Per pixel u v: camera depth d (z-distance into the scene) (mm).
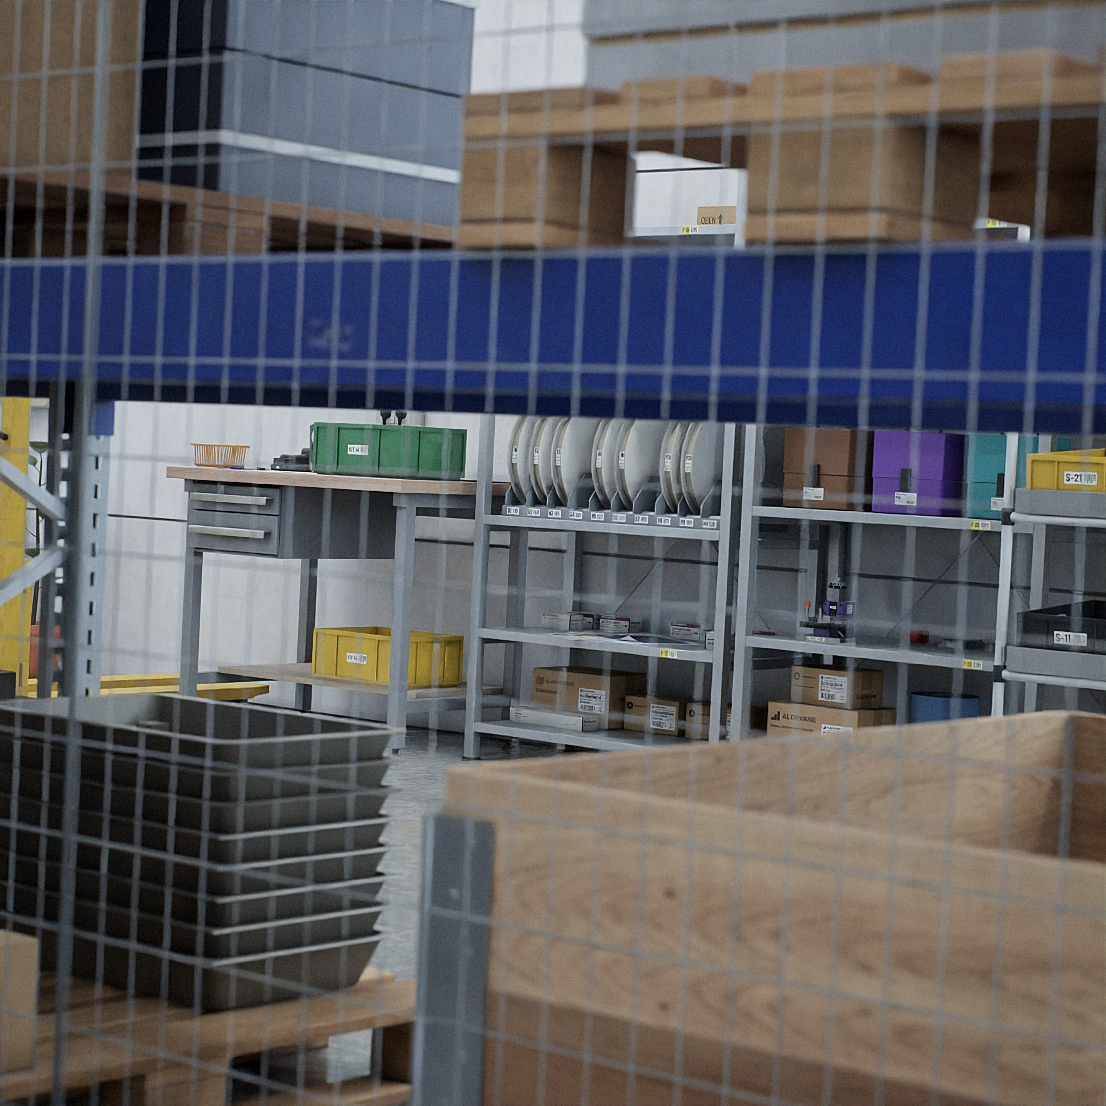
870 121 2083
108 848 3798
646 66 2361
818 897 2115
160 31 3572
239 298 2595
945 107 2037
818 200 2115
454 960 2366
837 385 2130
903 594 7737
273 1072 3971
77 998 3767
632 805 2239
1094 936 1955
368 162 3702
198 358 2634
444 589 8940
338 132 3658
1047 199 2631
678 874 2206
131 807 3808
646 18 2202
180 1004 3761
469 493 8232
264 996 3788
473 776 2357
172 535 9849
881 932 2076
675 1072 2207
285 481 8321
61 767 3914
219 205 3437
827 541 7914
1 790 4012
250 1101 3703
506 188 2336
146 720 4269
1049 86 1976
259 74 3535
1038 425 3193
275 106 3562
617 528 7782
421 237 3745
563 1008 2287
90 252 2661
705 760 2678
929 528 7679
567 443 7999
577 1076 2276
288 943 3805
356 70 3678
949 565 7634
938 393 2068
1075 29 2078
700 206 7928
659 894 2219
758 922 2153
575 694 8208
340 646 8430
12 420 8387
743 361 2192
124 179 3310
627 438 7854
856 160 2091
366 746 3897
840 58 2224
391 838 6425
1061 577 7394
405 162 3767
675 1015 2208
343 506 8639
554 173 2327
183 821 3737
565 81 8600
